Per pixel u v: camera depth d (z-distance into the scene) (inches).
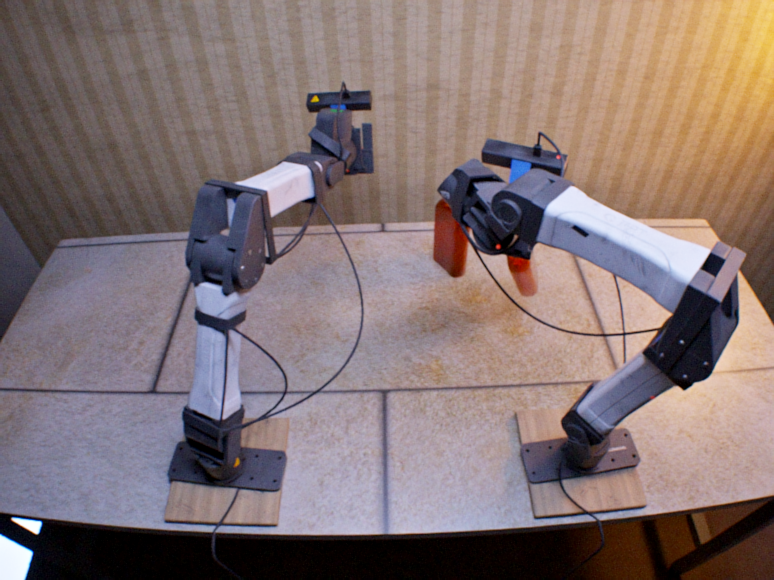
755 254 59.76
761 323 38.94
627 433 31.77
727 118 45.21
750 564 50.75
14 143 44.75
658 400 34.39
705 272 17.35
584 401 26.48
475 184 24.19
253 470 30.72
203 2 36.78
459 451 32.39
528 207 21.57
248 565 53.85
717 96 43.46
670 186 51.74
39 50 38.03
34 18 35.83
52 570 51.94
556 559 53.58
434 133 46.92
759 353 36.79
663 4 37.23
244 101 43.70
